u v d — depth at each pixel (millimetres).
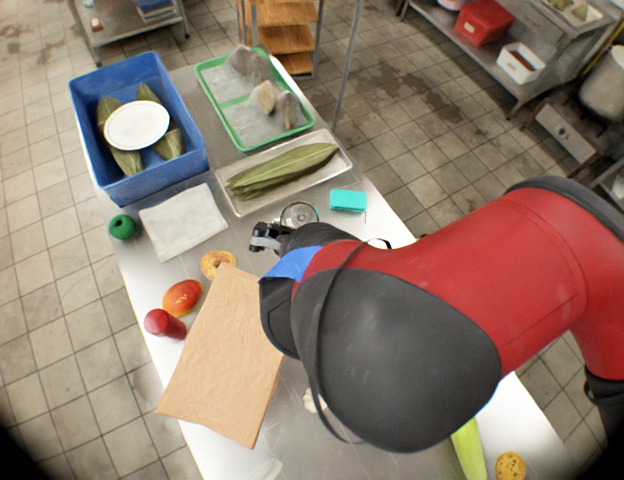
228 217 1029
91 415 1363
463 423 144
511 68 2414
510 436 785
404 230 1059
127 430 1354
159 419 1394
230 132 1166
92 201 1889
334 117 2148
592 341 182
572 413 1521
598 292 158
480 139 2393
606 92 1895
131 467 1280
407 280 161
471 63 2832
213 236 994
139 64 1189
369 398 134
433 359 134
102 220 1838
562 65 2508
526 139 2441
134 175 920
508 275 154
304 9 2197
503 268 156
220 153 1145
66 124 2146
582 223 165
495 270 156
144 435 1353
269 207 1058
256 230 361
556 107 2186
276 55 2552
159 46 2599
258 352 531
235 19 2846
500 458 751
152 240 963
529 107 2627
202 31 2730
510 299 150
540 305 151
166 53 2562
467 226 182
